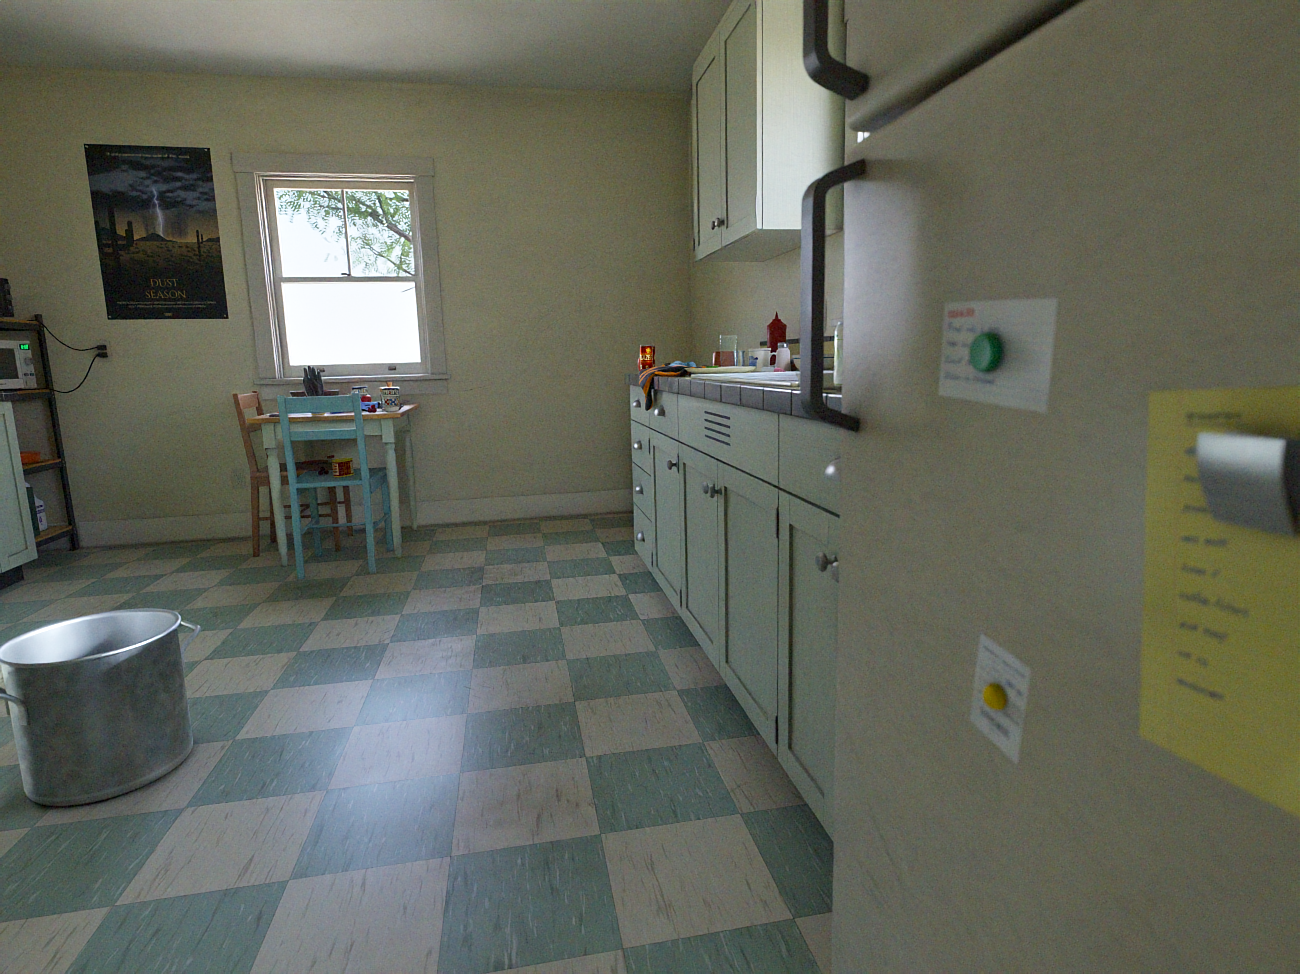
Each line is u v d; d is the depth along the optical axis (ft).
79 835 5.101
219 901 4.432
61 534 12.926
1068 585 1.560
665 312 14.871
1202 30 1.197
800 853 4.722
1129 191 1.353
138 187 12.754
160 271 13.019
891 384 2.236
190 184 12.897
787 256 9.832
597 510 15.200
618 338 14.774
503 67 12.697
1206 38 1.191
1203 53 1.198
